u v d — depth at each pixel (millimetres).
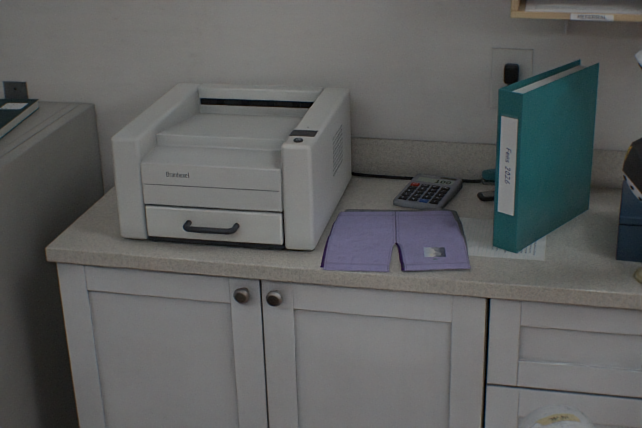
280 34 2160
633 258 1780
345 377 1887
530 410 1816
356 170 2220
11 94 2360
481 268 1778
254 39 2177
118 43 2253
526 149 1768
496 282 1727
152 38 2230
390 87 2148
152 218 1891
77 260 1903
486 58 2078
